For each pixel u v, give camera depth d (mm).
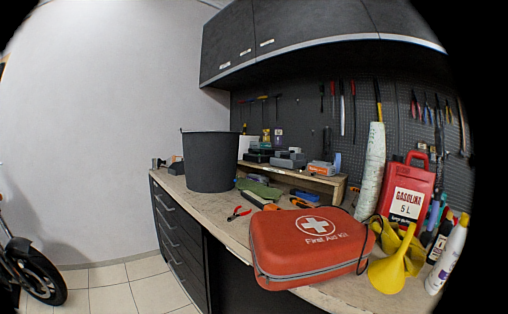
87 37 592
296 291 225
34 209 567
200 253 541
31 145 521
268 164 799
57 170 724
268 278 193
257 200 555
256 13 676
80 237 876
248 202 602
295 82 967
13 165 384
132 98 1019
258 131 1328
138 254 1231
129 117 1040
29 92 385
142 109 1090
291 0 461
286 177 873
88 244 924
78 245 858
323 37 438
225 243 404
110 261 1053
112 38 745
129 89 985
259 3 628
